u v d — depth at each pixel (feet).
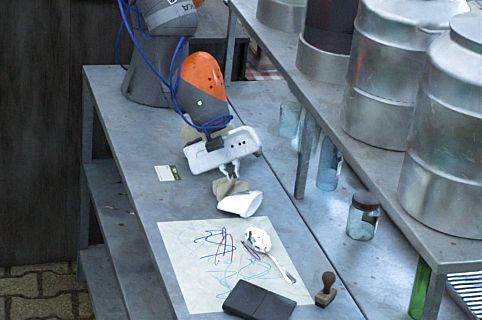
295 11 10.257
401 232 9.109
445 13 7.727
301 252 8.184
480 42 6.600
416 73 7.867
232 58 11.438
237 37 11.716
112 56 11.450
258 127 10.727
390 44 7.801
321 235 8.940
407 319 7.978
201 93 8.538
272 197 8.920
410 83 7.907
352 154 8.089
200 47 11.702
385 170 7.898
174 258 7.923
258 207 8.743
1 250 12.291
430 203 7.109
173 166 9.231
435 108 6.869
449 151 6.875
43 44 11.154
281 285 7.746
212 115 8.550
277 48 9.942
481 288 8.306
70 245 12.533
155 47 8.661
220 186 8.659
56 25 11.089
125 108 10.209
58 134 11.740
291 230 8.465
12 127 11.536
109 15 11.201
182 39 8.503
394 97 7.979
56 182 12.043
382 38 7.830
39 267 12.477
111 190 11.062
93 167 11.474
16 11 10.891
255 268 7.913
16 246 12.322
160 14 8.520
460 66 6.670
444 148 6.893
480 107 6.647
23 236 12.281
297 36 10.285
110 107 10.194
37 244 12.392
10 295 11.951
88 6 11.084
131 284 9.566
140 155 9.362
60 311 11.751
